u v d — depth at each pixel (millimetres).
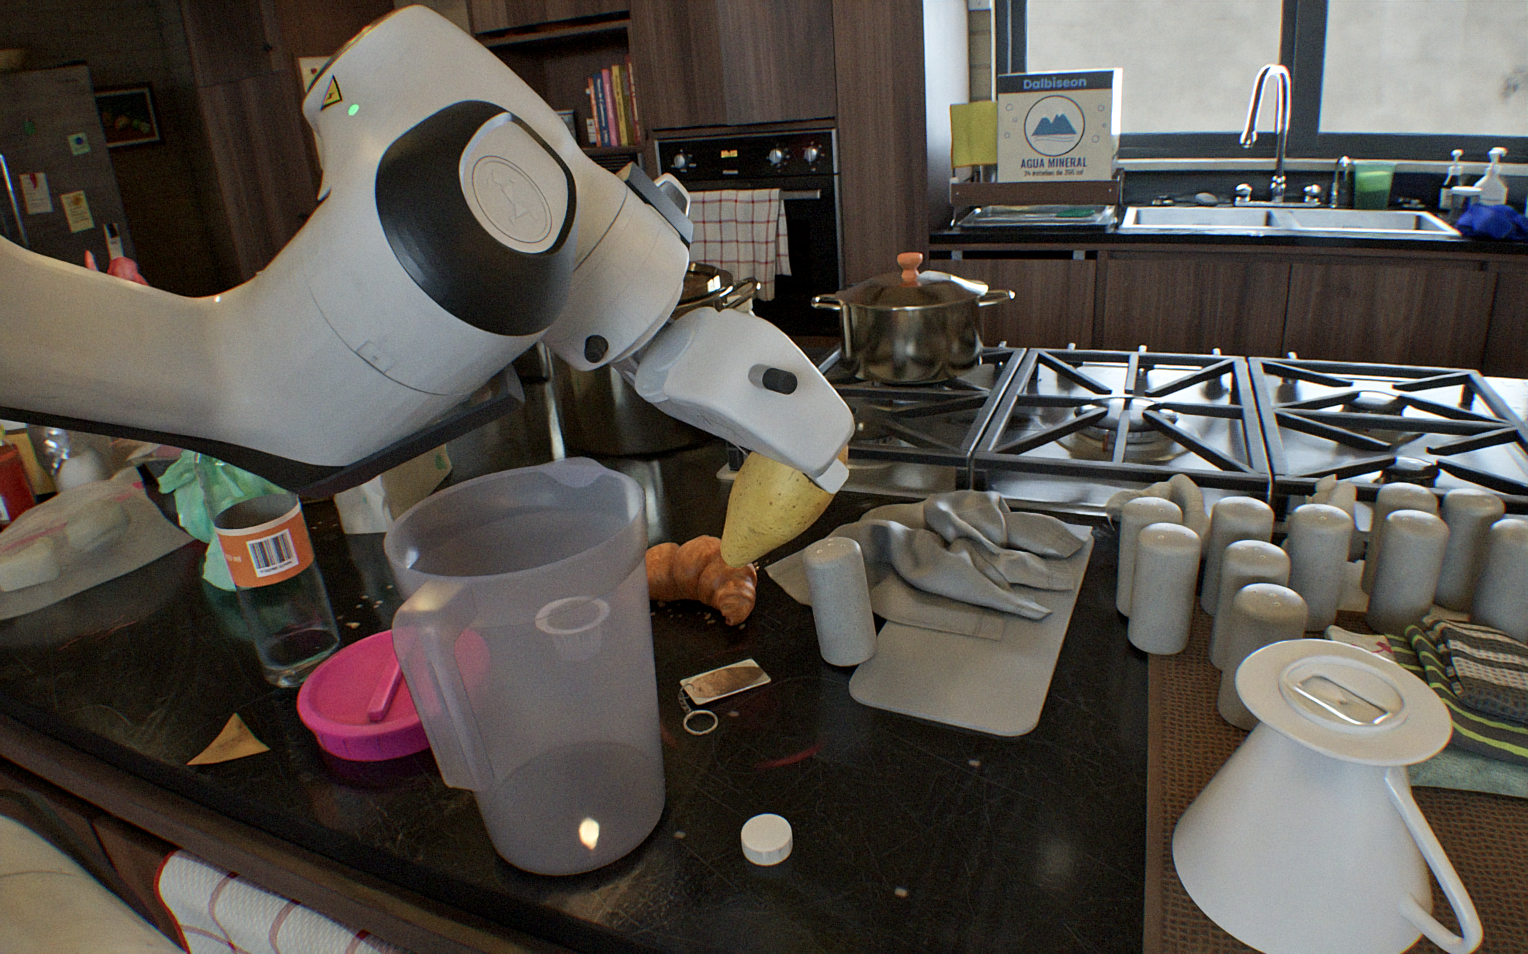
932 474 1039
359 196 322
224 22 3331
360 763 651
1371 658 471
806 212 2723
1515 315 2111
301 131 3385
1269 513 692
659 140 2822
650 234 445
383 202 316
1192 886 484
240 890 640
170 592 921
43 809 344
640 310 442
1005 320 2637
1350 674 461
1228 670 603
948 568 783
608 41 3152
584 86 3254
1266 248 2296
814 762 620
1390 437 1025
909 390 1186
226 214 3712
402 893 570
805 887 522
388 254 317
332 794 621
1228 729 607
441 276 321
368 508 1019
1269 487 861
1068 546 839
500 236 334
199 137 4474
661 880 534
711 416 498
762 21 2491
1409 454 985
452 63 379
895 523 834
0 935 256
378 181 319
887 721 653
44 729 744
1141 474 903
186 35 3430
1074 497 956
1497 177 2335
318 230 335
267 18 3244
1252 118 2462
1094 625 743
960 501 890
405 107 353
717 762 627
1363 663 462
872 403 1274
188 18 3396
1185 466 1005
